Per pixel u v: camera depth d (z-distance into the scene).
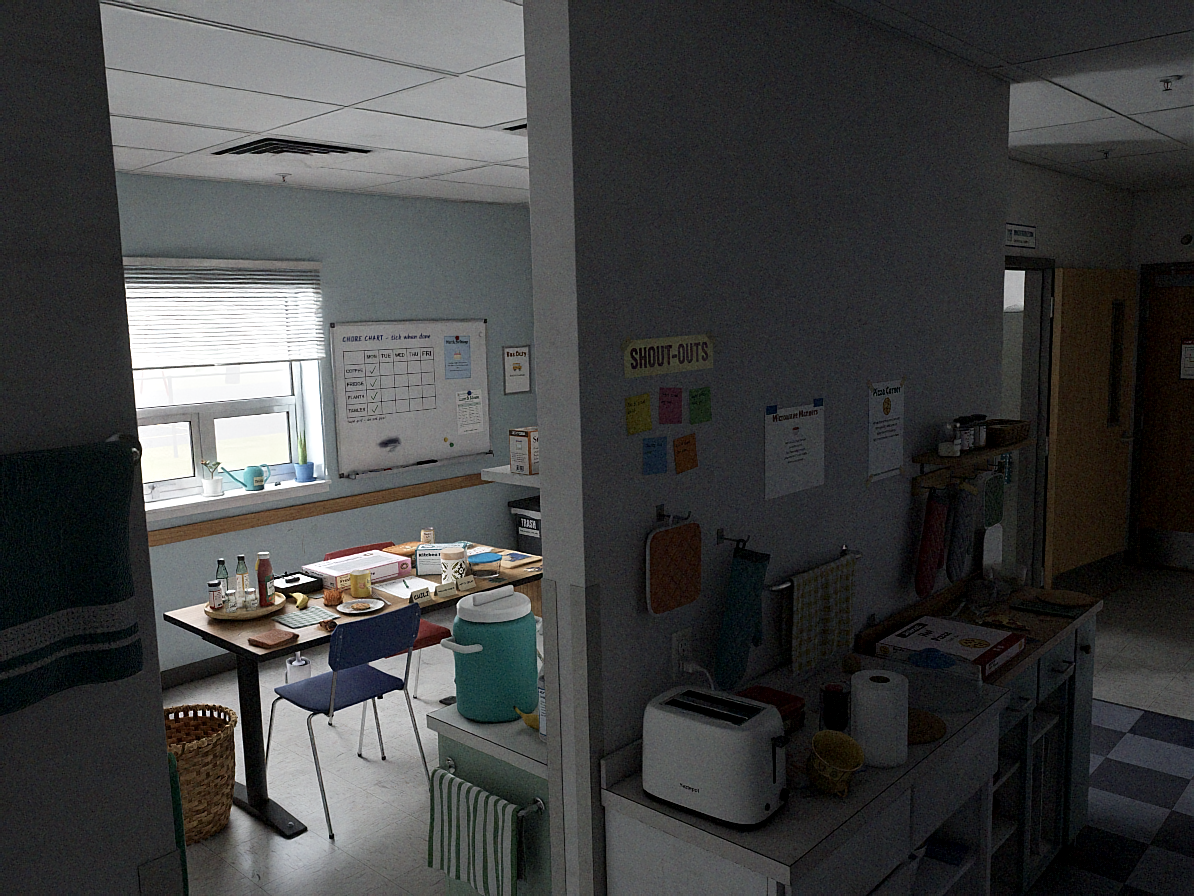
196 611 3.809
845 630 2.551
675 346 2.051
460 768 2.283
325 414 5.579
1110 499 6.100
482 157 4.529
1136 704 4.492
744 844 1.739
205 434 5.253
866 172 2.603
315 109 3.425
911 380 2.894
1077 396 5.712
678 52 1.990
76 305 0.879
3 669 0.805
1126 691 4.646
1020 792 2.865
